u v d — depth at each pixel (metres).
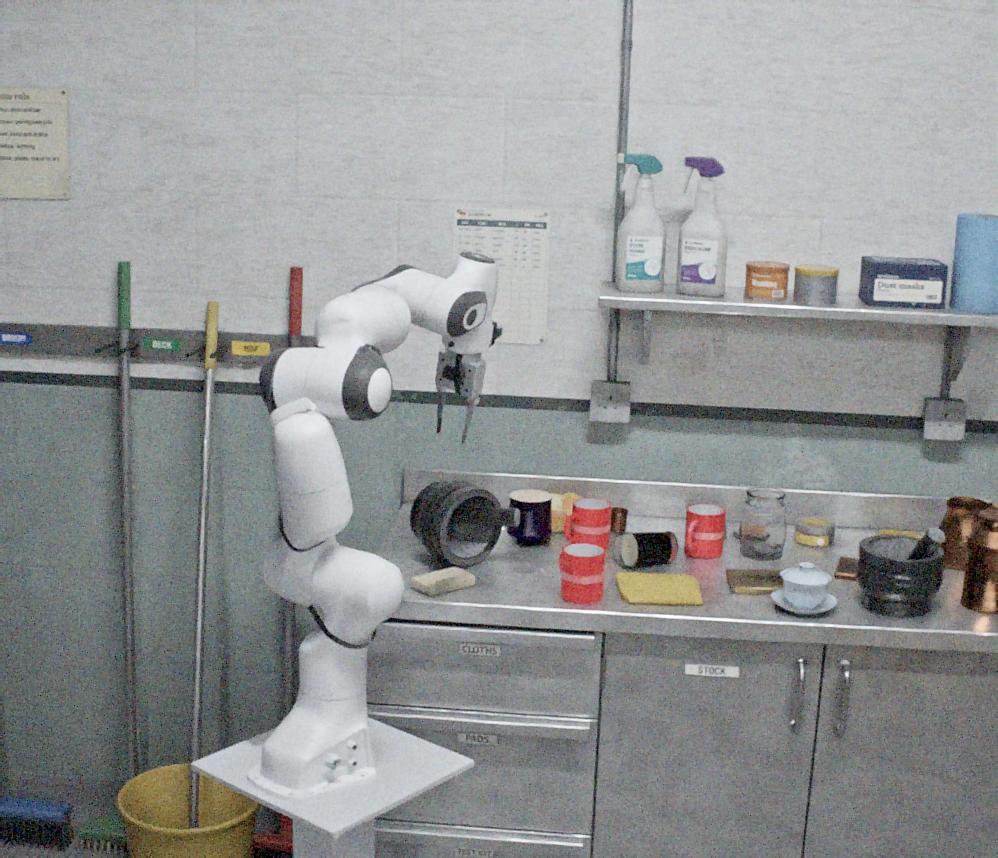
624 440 3.354
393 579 2.398
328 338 2.382
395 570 2.413
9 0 3.249
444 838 2.936
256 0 3.197
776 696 2.828
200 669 3.340
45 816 3.564
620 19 3.132
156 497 3.500
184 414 3.443
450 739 2.917
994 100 3.093
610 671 2.849
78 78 3.277
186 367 3.415
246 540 3.503
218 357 3.387
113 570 3.557
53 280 3.396
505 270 3.285
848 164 3.158
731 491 3.333
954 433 3.229
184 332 3.380
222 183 3.303
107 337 3.402
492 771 2.925
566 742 2.894
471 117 3.214
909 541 2.888
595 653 2.843
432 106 3.216
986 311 3.027
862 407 3.281
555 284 3.284
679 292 3.121
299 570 2.428
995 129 3.107
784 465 3.331
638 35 3.137
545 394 3.346
